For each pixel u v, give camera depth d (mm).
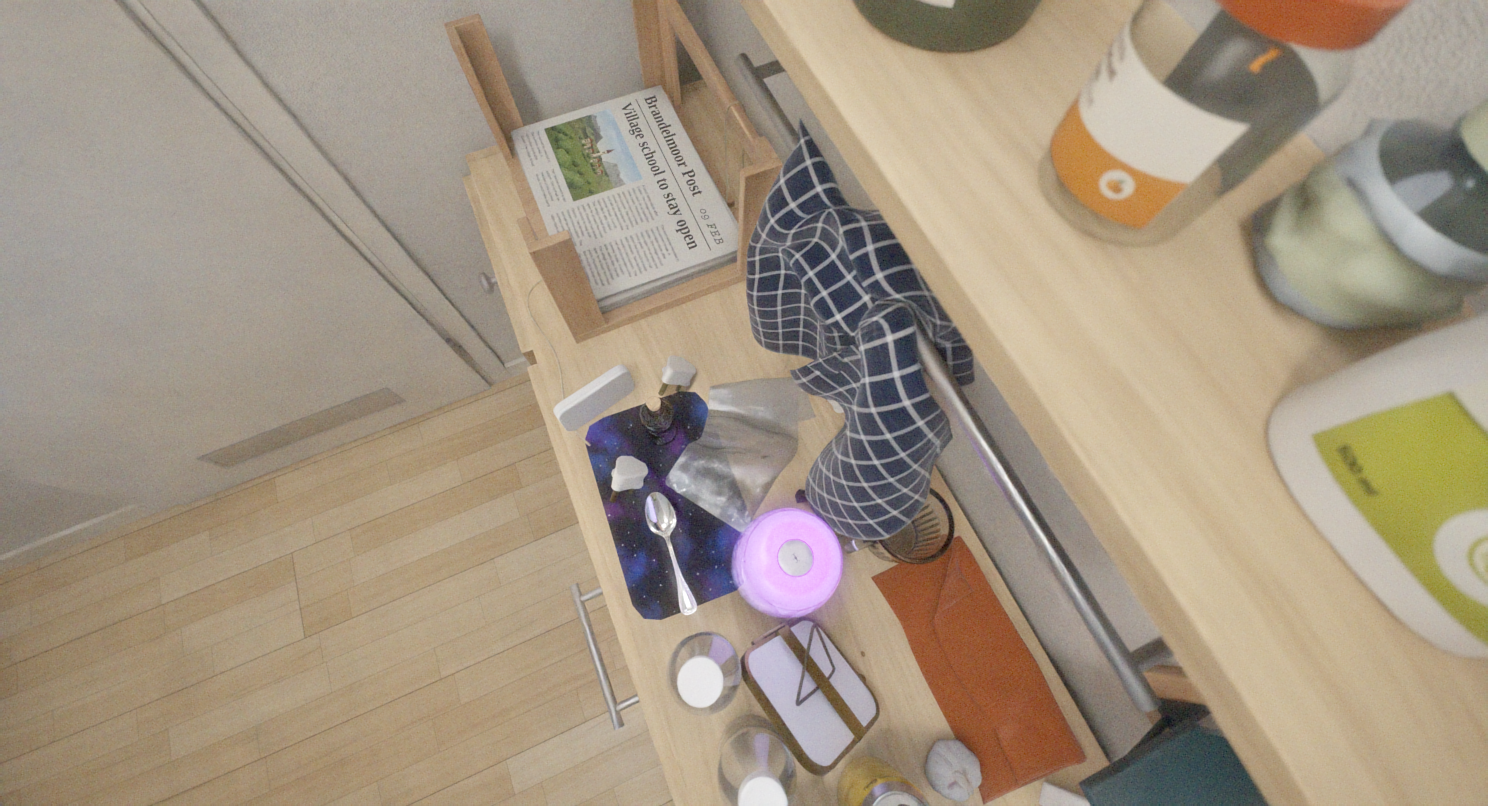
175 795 1172
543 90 864
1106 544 201
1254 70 160
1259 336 213
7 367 859
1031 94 259
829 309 438
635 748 1202
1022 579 629
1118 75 189
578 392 660
